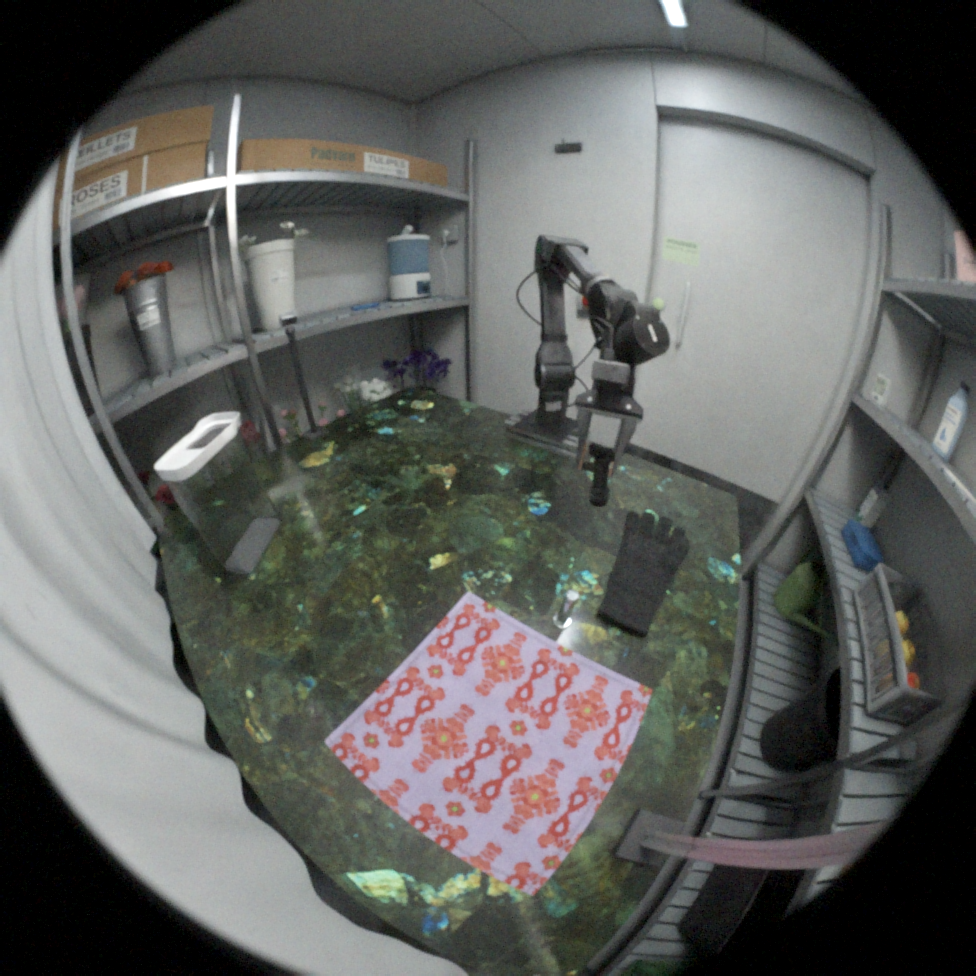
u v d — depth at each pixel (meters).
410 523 0.516
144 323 0.437
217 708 0.217
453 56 0.468
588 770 0.213
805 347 0.691
